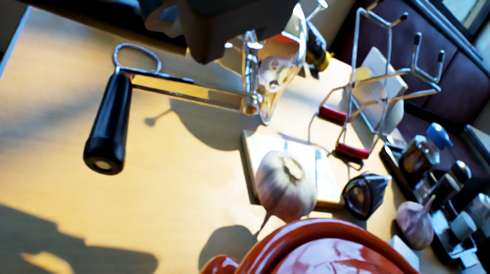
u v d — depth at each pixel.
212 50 0.088
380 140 0.564
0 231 0.168
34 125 0.226
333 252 0.170
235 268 0.152
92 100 0.274
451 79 1.808
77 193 0.212
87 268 0.185
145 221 0.228
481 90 2.031
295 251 0.160
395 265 0.201
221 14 0.073
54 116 0.241
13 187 0.188
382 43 1.416
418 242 0.368
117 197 0.228
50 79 0.262
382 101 0.458
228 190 0.292
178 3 0.088
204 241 0.244
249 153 0.326
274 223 0.295
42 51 0.278
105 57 0.321
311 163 0.372
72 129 0.243
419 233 0.365
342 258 0.169
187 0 0.071
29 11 0.302
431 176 0.549
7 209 0.178
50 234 0.185
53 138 0.229
